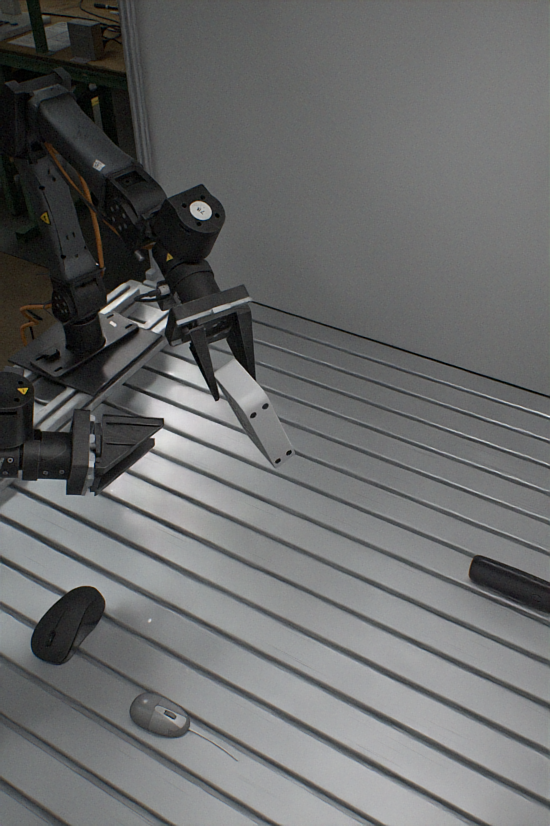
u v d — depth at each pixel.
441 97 1.067
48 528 1.072
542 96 0.999
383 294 1.318
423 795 0.810
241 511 1.091
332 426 1.220
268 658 0.929
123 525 1.075
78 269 1.172
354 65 1.104
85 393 1.224
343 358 1.351
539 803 0.803
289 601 0.978
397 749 0.835
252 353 0.943
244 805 0.796
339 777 0.813
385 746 0.837
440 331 1.303
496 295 1.207
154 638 0.941
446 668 0.905
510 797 0.796
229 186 1.352
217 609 0.970
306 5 1.088
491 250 1.165
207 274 0.935
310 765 0.823
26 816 0.789
